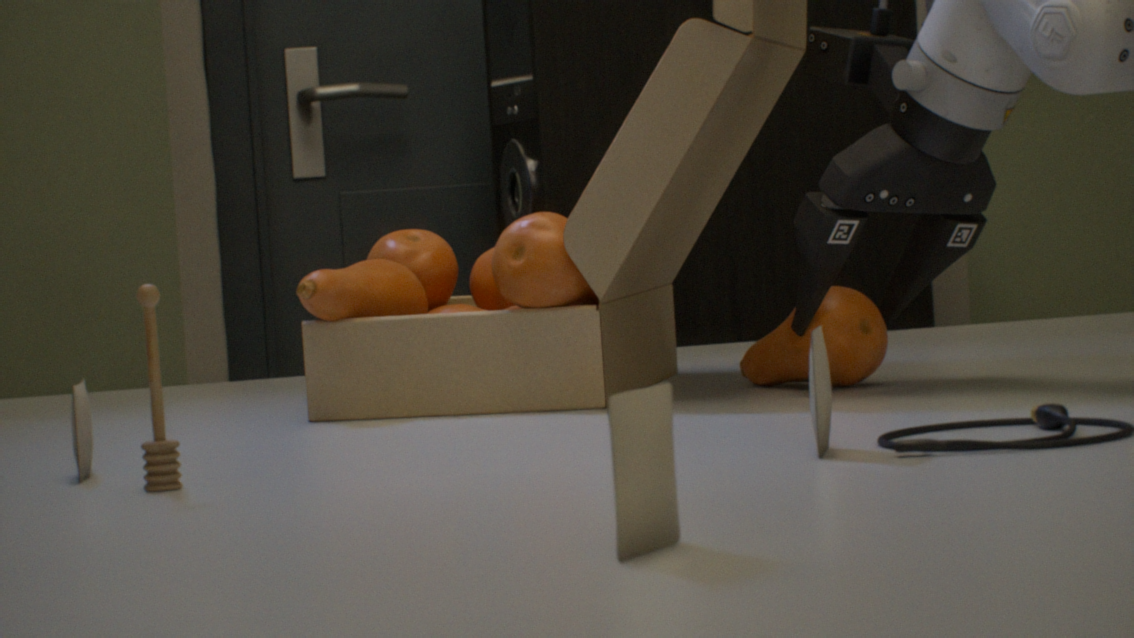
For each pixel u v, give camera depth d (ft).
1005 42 5.425
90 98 10.524
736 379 6.343
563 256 5.734
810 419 5.225
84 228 10.539
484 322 5.809
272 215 10.787
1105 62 5.173
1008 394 5.489
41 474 5.121
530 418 5.649
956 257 5.892
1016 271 11.290
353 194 10.837
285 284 10.808
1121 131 11.356
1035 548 3.340
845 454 4.557
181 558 3.768
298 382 7.217
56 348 10.536
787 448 4.714
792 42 6.256
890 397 5.596
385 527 3.968
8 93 10.463
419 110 10.885
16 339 10.505
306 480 4.700
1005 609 2.908
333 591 3.359
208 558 3.749
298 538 3.905
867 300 5.880
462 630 3.000
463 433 5.404
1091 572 3.123
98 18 10.518
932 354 6.741
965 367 6.260
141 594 3.442
